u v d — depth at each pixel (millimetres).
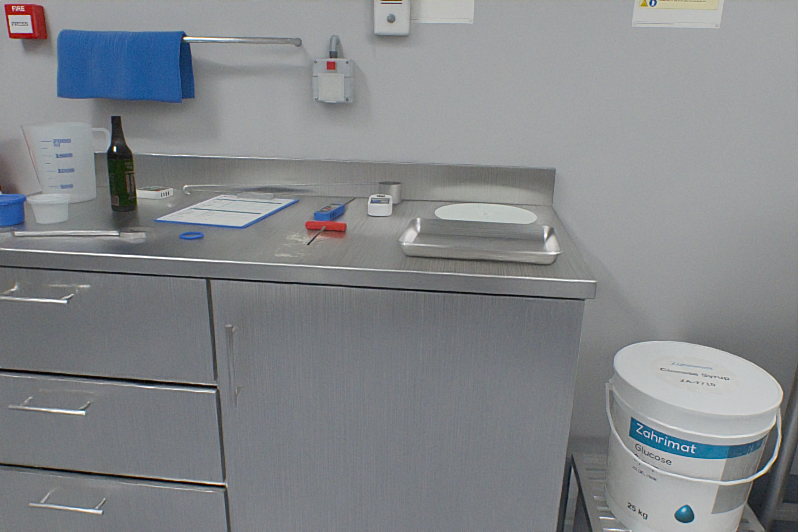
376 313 1118
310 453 1228
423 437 1187
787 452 1437
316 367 1166
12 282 1183
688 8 1473
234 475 1265
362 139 1659
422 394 1158
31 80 1710
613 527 1321
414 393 1160
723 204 1606
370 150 1666
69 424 1273
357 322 1127
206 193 1685
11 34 1630
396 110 1625
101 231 1246
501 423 1159
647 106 1553
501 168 1602
